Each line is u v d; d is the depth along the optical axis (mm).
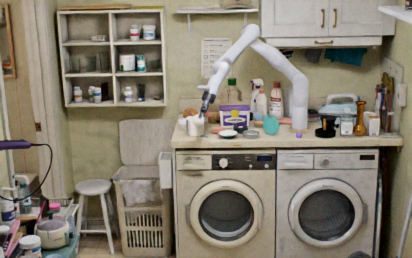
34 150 4731
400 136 3611
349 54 3946
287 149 3651
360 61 3954
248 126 3854
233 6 3778
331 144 3596
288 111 4043
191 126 3705
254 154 3656
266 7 3704
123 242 4164
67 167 4259
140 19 4066
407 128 3499
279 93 3981
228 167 3684
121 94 4220
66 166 4233
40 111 3917
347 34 3732
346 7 3690
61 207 3137
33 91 3892
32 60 3834
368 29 3718
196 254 3865
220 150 3663
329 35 3738
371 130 3612
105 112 4267
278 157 3654
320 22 3717
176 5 4036
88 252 4272
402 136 3602
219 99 4190
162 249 4157
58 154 4014
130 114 4264
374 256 3832
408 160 3487
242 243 3782
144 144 4275
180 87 4195
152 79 4181
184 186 3735
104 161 4373
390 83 3684
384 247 4054
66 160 4235
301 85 3653
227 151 3658
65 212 2960
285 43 3758
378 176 3732
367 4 3677
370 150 3621
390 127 3868
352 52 3946
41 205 2852
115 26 4046
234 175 3702
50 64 3843
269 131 3705
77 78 4199
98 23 4085
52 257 2463
